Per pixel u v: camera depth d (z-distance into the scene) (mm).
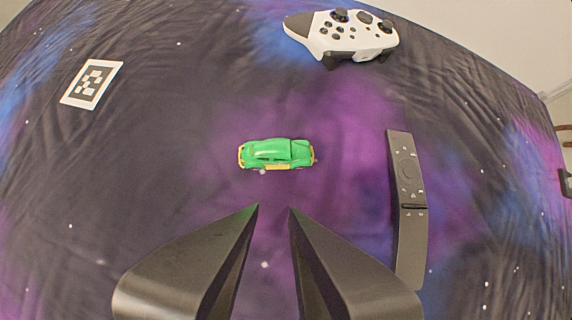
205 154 190
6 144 166
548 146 255
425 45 286
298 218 90
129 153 183
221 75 222
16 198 147
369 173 198
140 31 244
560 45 197
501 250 179
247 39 246
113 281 141
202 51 234
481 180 209
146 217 165
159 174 179
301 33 221
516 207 201
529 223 195
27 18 262
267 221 175
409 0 274
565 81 243
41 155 169
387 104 229
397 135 203
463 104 249
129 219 162
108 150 181
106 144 183
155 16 257
